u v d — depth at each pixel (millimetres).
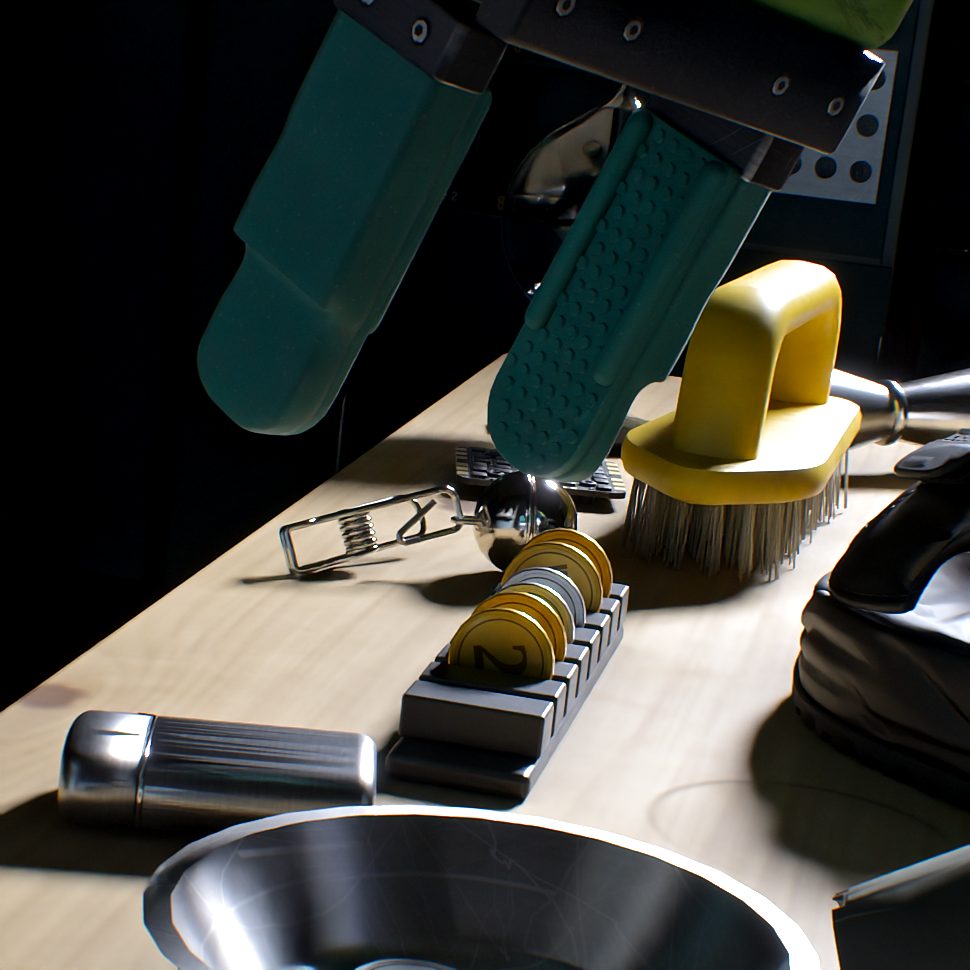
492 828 466
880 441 948
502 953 457
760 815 560
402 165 437
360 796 504
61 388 3756
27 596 3832
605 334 509
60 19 3652
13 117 3693
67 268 3720
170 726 518
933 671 582
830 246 3204
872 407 932
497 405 527
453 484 857
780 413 847
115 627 3814
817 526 854
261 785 502
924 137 3192
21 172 3706
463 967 451
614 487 849
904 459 627
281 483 3717
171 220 3675
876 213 3186
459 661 591
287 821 454
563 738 598
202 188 3657
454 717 562
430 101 433
